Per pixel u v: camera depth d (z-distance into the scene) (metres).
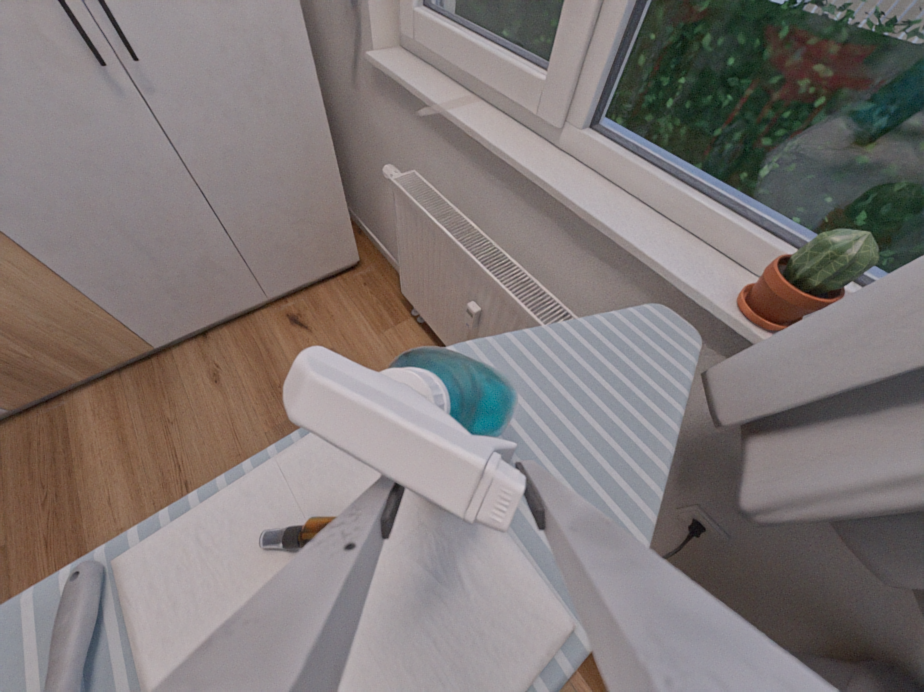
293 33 0.947
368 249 1.850
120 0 0.738
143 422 1.278
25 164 0.821
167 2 0.778
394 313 1.626
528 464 0.113
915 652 0.574
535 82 0.718
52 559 1.039
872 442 0.362
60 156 0.846
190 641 0.318
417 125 1.020
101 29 0.750
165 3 0.777
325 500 0.389
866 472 0.332
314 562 0.065
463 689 0.311
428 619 0.337
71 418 1.270
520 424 0.454
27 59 0.720
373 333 1.557
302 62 1.004
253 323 1.547
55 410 1.283
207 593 0.338
